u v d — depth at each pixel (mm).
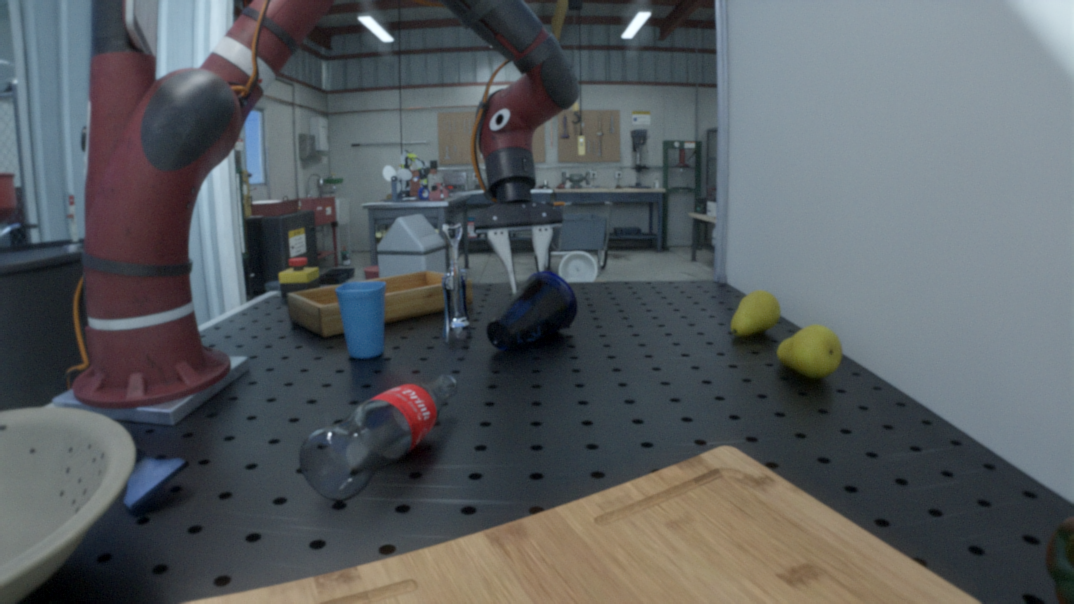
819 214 800
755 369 692
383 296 766
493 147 900
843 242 731
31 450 339
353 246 8491
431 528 384
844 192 722
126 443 325
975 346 462
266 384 659
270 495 416
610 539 307
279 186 6456
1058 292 358
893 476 414
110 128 514
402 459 485
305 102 7185
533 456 491
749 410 571
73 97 2602
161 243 549
